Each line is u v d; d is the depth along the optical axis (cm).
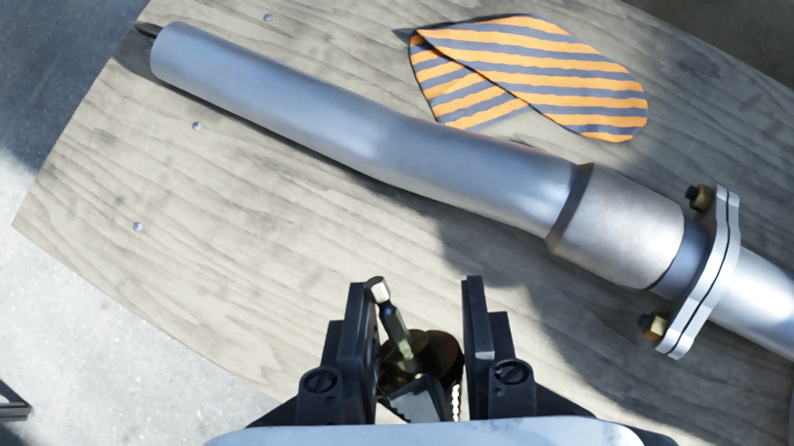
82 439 115.3
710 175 45.7
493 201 37.1
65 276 125.3
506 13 50.2
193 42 44.5
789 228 44.2
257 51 50.0
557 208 35.1
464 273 44.4
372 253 45.0
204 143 47.9
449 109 47.7
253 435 11.8
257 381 42.7
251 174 47.0
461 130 40.0
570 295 43.6
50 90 138.7
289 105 42.7
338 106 42.2
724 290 32.3
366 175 46.7
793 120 46.8
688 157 46.2
